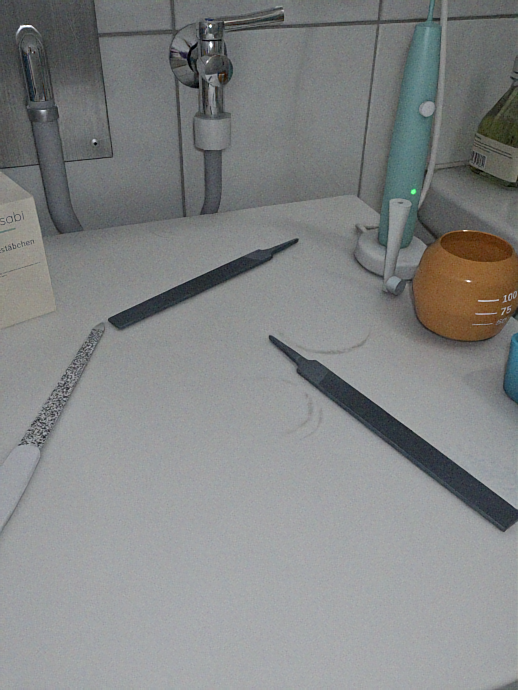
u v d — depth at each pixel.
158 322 0.435
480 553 0.283
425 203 0.677
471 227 0.611
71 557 0.278
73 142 0.544
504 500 0.303
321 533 0.291
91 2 0.490
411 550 0.284
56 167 0.529
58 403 0.360
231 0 0.530
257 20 0.504
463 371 0.393
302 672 0.238
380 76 0.618
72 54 0.505
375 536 0.290
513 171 0.632
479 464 0.328
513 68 0.611
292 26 0.562
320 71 0.593
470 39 0.630
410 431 0.342
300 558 0.279
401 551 0.283
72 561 0.276
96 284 0.476
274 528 0.293
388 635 0.250
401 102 0.435
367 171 0.674
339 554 0.281
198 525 0.293
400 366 0.397
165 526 0.293
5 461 0.319
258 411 0.360
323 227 0.566
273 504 0.304
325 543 0.286
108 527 0.292
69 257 0.512
